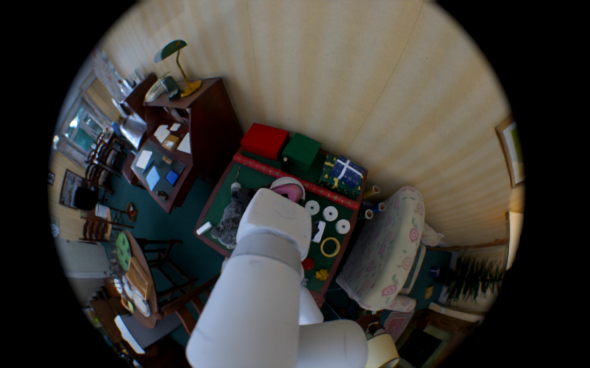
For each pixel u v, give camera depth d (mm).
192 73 529
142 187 1147
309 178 698
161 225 1242
